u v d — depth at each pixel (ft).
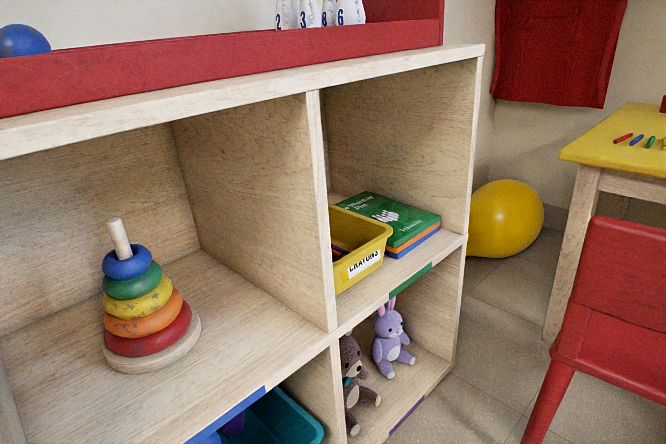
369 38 1.709
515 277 4.281
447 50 1.834
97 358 1.748
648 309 1.649
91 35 1.878
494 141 5.300
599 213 4.683
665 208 4.181
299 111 1.391
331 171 3.216
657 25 3.688
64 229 1.989
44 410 1.507
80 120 0.889
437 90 2.293
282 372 1.640
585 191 2.761
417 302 3.054
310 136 1.402
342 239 2.483
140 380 1.624
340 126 2.959
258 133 1.623
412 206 2.680
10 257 1.852
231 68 1.304
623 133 2.965
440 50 1.807
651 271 1.589
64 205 1.960
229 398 1.522
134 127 0.977
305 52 1.495
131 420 1.453
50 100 0.981
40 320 2.009
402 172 2.699
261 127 1.592
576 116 4.489
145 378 1.632
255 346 1.766
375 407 2.730
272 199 1.730
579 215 2.848
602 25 3.833
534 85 4.462
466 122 2.237
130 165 2.134
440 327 2.974
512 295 4.015
